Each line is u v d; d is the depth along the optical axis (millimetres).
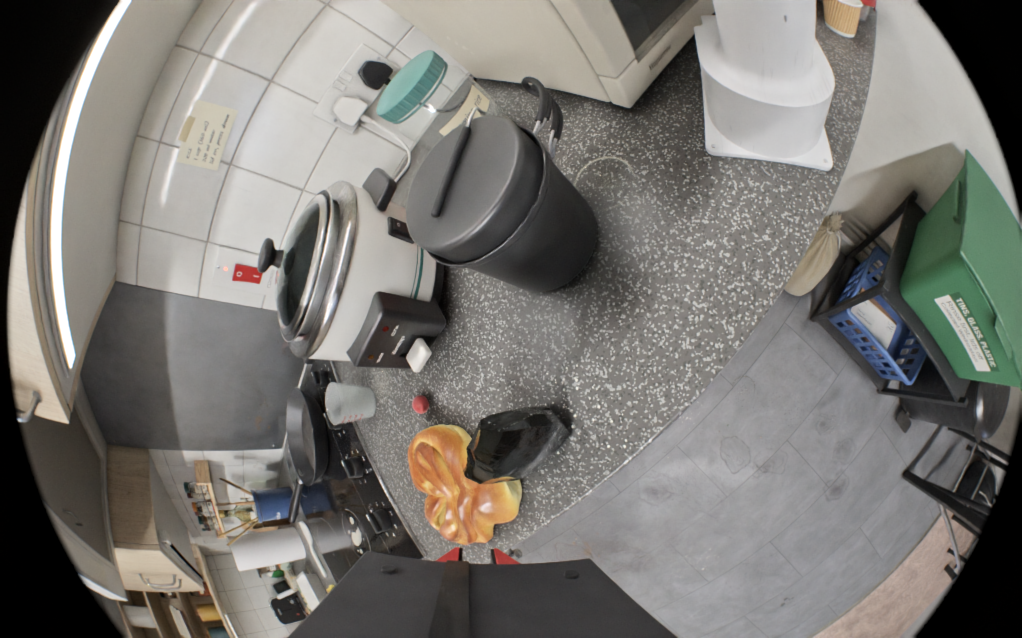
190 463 503
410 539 362
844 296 636
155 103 128
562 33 190
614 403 249
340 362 538
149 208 215
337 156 427
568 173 306
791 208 178
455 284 376
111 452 222
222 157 281
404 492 386
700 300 220
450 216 189
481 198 175
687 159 235
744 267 201
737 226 207
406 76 233
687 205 233
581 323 277
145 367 313
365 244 265
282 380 636
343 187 281
